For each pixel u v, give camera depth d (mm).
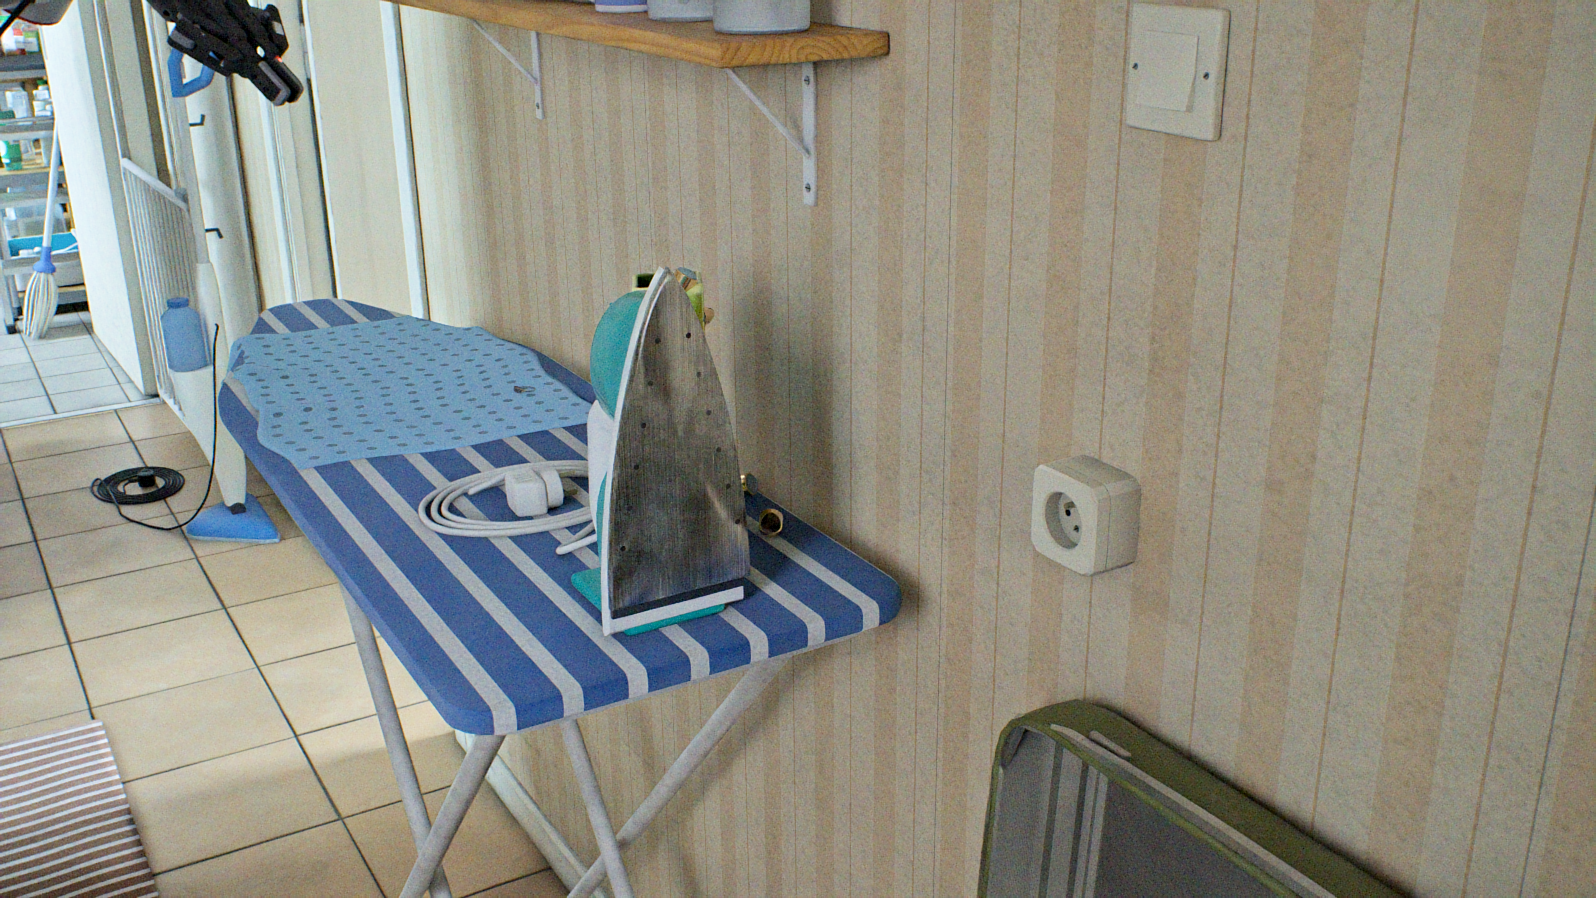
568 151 1772
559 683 1083
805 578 1241
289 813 2490
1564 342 740
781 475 1469
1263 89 870
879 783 1418
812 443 1404
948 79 1122
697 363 1090
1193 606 1003
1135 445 1022
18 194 5135
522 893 2286
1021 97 1055
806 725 1525
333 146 3070
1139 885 1077
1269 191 881
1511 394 770
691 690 1763
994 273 1119
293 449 1533
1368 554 869
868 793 1440
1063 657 1136
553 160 1817
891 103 1191
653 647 1132
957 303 1166
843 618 1182
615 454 1084
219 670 2946
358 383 1736
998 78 1072
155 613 3181
